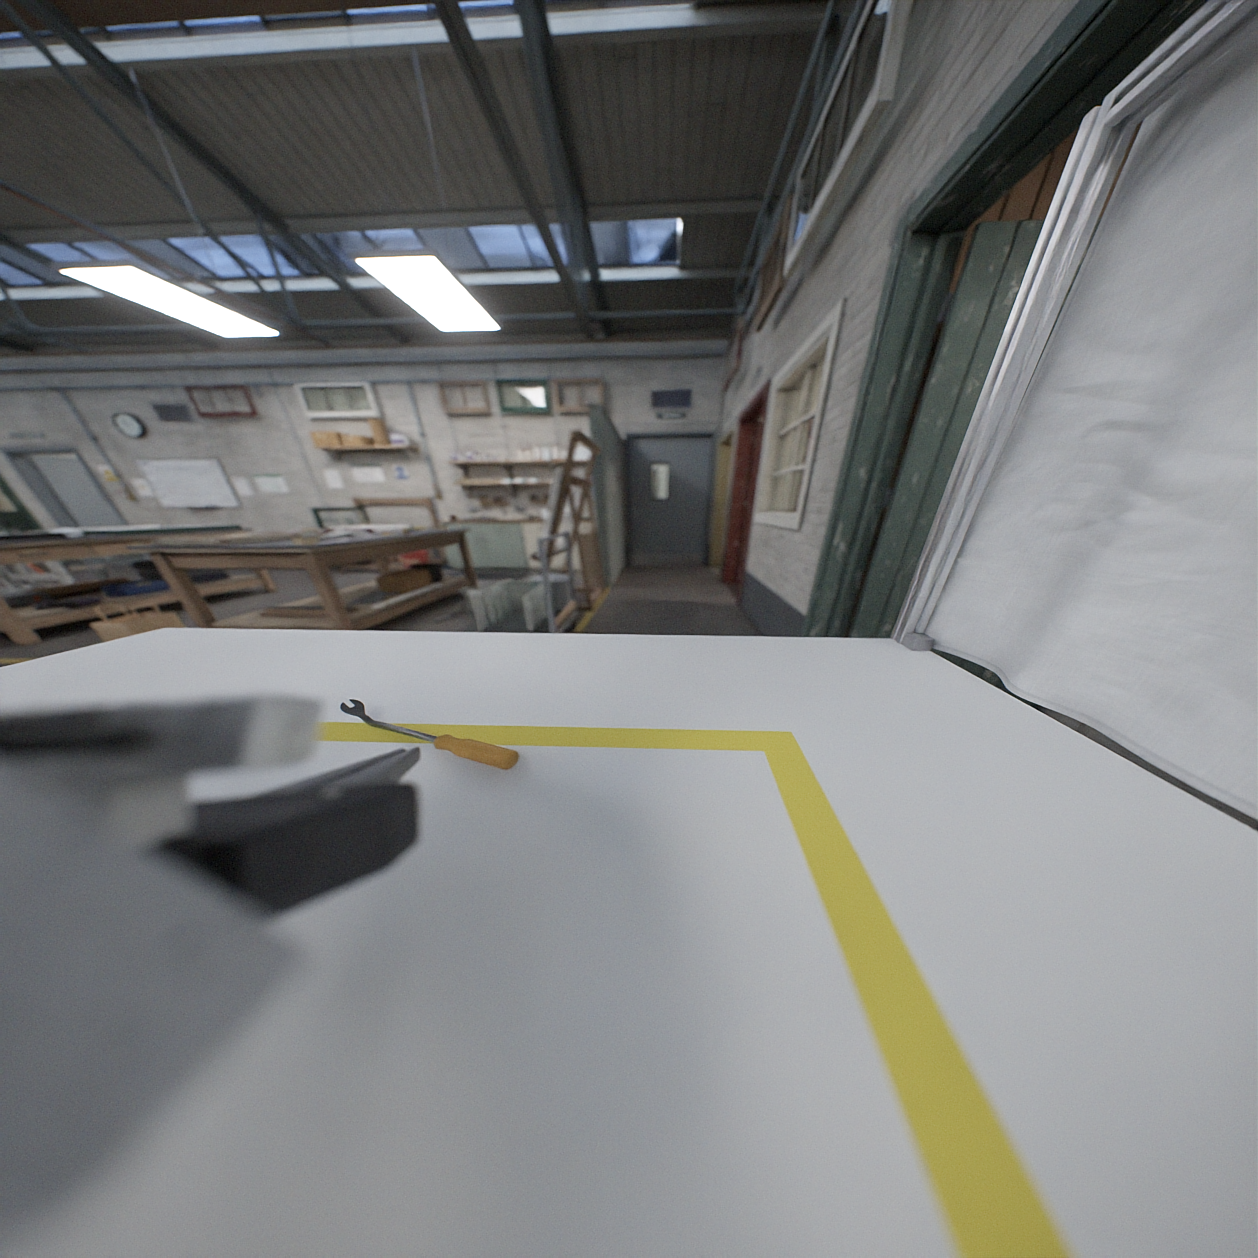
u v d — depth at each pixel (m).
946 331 1.216
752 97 3.126
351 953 0.186
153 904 0.058
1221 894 0.212
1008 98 0.802
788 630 2.172
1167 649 0.317
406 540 2.967
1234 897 0.210
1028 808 0.272
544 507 5.538
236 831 0.113
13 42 2.846
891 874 0.224
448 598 3.837
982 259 1.129
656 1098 0.140
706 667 0.513
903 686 0.457
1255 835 0.249
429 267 2.727
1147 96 0.305
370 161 3.619
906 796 0.284
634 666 0.517
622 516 5.417
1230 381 0.274
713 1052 0.151
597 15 2.661
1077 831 0.253
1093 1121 0.134
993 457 0.460
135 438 5.321
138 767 0.091
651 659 0.541
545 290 5.233
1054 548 0.420
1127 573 0.335
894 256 1.196
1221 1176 0.123
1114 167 0.341
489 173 3.723
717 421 4.892
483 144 3.473
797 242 1.785
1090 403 0.380
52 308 5.628
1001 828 0.256
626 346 4.547
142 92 3.030
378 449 5.175
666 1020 0.161
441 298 3.132
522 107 3.199
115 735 0.089
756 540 2.959
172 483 5.596
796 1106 0.138
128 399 5.076
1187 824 0.258
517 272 4.933
